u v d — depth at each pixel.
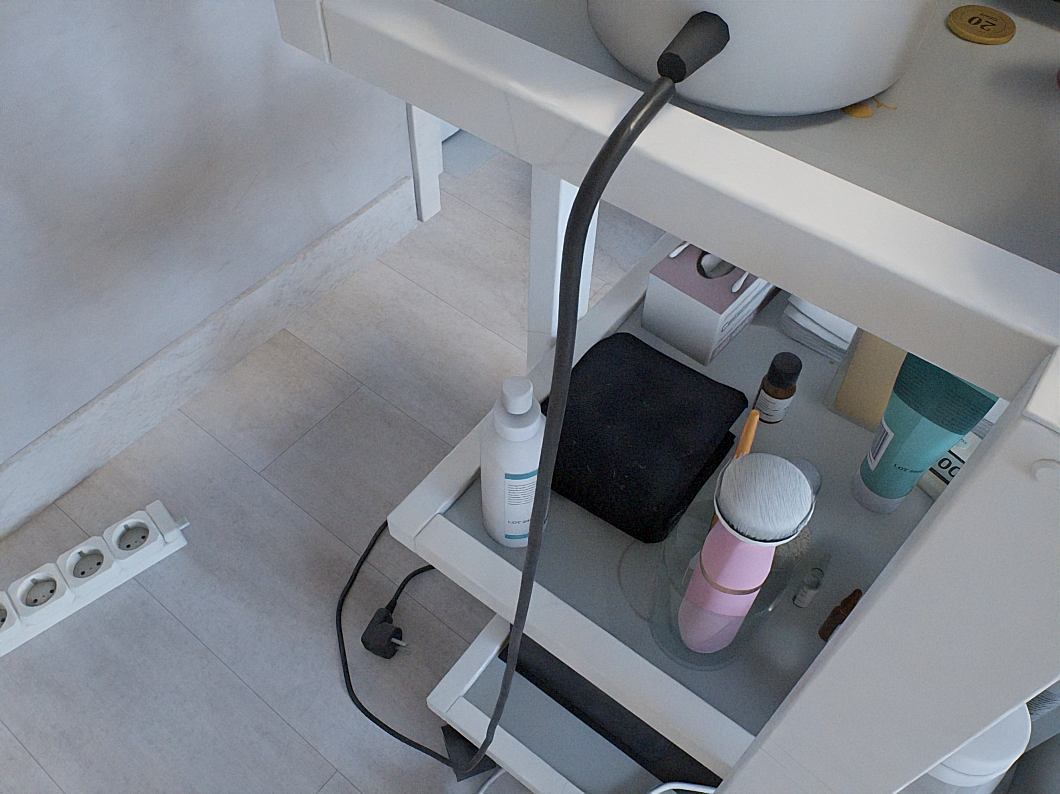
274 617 1.028
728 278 0.659
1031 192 0.249
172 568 1.063
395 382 1.244
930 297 0.217
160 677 0.982
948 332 0.220
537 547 0.401
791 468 0.417
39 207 0.903
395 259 1.394
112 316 1.050
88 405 1.085
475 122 0.279
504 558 0.583
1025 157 0.258
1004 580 0.228
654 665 0.541
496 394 1.235
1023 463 0.200
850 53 0.245
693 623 0.507
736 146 0.246
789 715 0.353
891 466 0.570
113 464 1.151
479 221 1.452
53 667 0.987
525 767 0.846
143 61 0.911
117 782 0.915
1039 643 0.235
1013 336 0.210
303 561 1.072
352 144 1.231
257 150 1.097
